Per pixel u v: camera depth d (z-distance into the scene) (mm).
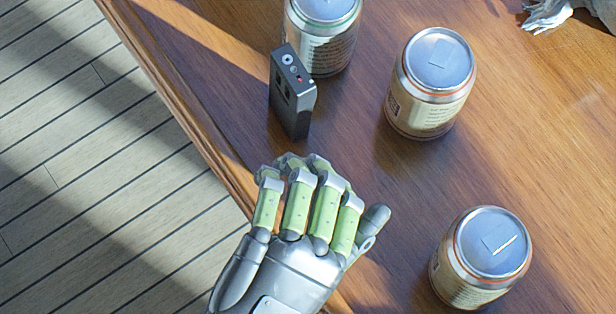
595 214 968
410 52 913
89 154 1786
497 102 1016
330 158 1001
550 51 1035
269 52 1047
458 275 848
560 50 1035
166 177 1765
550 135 1000
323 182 792
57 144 1796
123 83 1836
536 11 1026
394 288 949
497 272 834
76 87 1836
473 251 841
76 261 1714
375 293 948
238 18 1063
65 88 1836
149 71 1048
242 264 757
